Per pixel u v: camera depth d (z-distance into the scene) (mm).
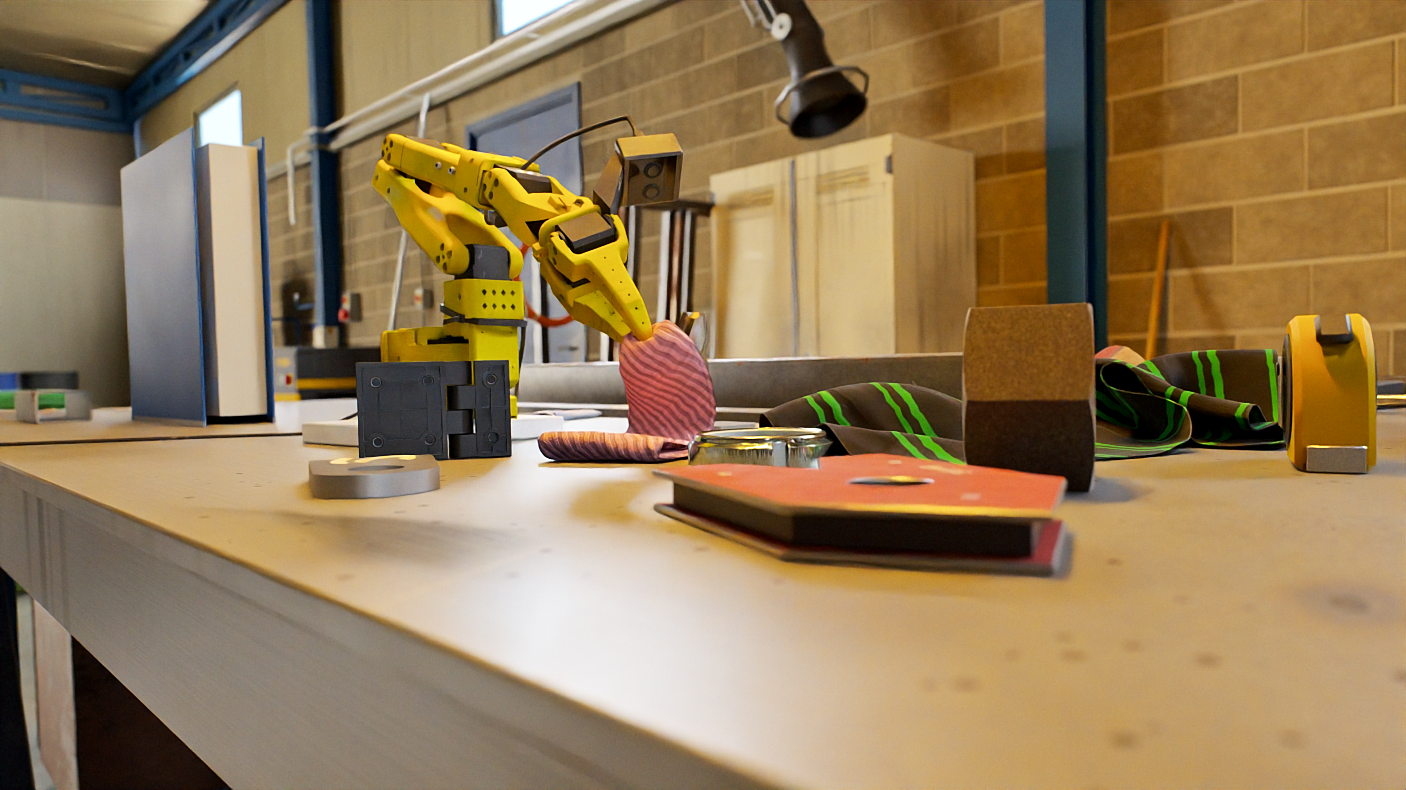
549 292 5840
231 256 1065
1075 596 219
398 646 207
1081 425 371
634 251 3695
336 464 468
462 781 273
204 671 455
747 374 1030
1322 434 434
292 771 373
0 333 11780
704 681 166
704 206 3907
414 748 294
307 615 245
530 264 5980
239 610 413
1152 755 131
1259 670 165
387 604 226
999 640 186
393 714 304
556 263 613
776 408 592
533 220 640
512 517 355
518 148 6025
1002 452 387
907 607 213
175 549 334
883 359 900
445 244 691
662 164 653
